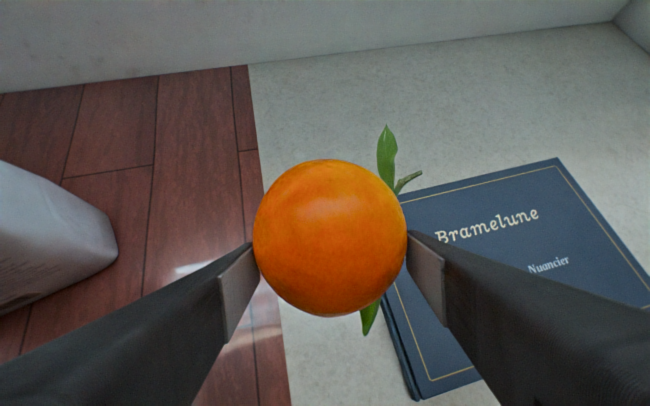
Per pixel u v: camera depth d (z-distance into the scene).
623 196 0.333
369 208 0.089
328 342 0.255
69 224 0.219
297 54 0.422
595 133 0.377
